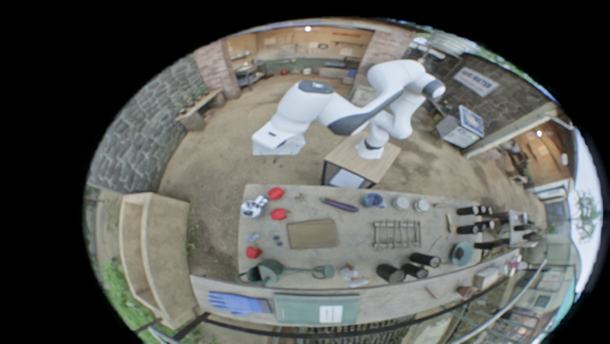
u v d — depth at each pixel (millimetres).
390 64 144
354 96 1778
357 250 790
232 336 998
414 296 394
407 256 836
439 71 1424
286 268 647
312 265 734
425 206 858
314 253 748
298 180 1615
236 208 1437
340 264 760
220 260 1289
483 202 2191
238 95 1594
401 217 872
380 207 819
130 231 586
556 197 2756
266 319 300
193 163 1382
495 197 2356
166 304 498
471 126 1426
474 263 945
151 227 671
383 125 552
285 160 1632
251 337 1080
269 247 712
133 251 574
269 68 1669
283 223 747
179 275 933
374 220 838
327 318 323
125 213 509
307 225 746
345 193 836
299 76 2122
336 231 790
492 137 1410
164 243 833
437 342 1489
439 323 1582
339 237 786
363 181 1585
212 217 1357
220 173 1454
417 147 2062
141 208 813
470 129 1455
